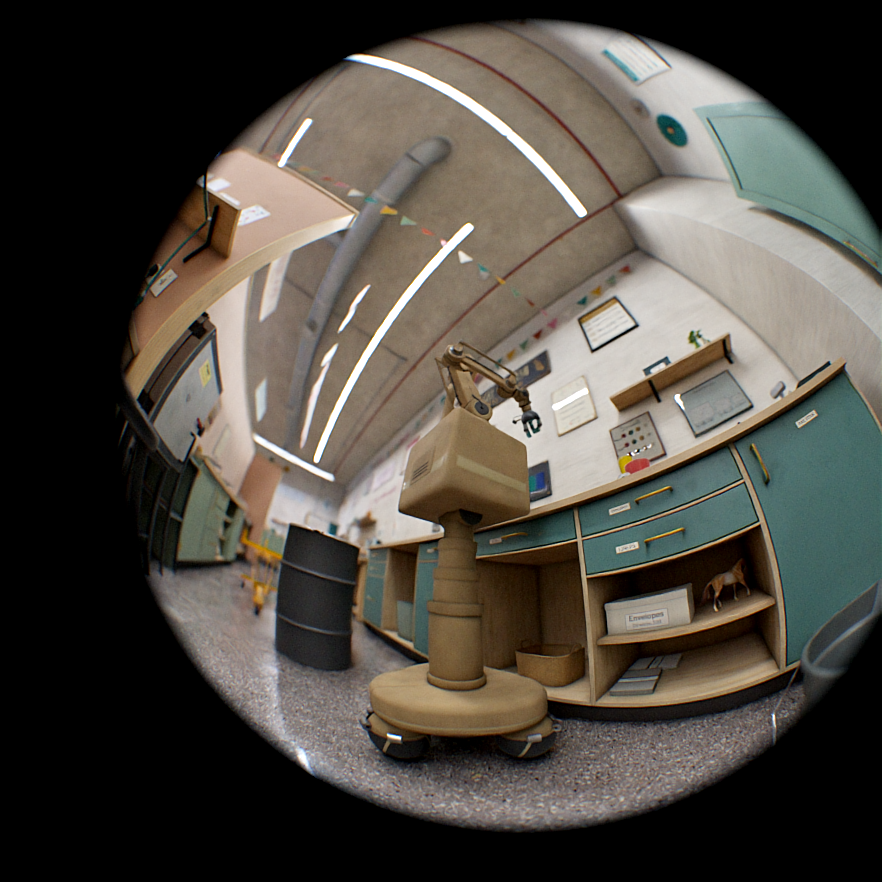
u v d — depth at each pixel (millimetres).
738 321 1164
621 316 1981
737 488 522
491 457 758
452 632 478
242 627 329
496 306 3007
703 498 587
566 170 1622
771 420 512
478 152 1422
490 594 1047
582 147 1325
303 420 4539
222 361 1027
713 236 852
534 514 948
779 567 325
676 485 666
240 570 1301
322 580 756
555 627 1110
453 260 2454
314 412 4356
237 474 2206
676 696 302
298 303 2414
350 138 851
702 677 342
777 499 415
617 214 2002
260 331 2521
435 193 1758
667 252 1648
